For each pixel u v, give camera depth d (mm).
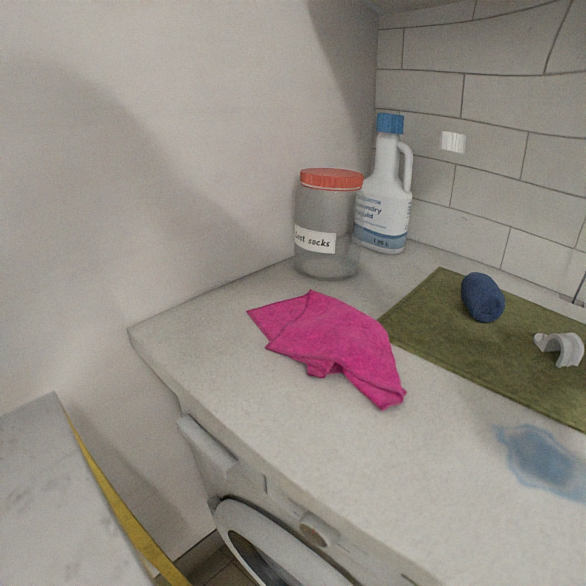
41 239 304
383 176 645
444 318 468
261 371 371
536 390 326
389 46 613
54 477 208
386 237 673
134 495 541
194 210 461
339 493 241
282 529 418
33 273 308
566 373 347
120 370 448
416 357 396
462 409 317
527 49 452
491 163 582
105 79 289
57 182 296
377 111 711
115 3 265
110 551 169
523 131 509
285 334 424
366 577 329
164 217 427
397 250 687
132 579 157
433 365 382
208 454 423
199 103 395
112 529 182
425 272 620
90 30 259
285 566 380
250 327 446
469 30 496
